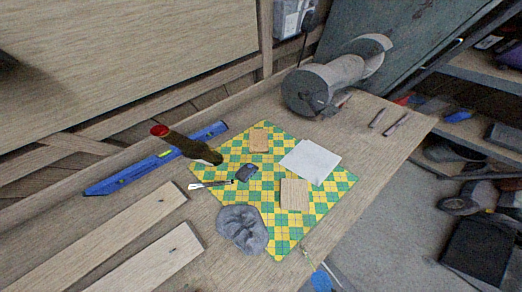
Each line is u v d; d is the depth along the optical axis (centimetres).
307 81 33.4
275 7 32.5
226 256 29.9
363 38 39.0
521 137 84.2
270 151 42.8
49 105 21.7
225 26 28.8
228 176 38.9
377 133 45.8
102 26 19.1
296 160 40.5
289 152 42.1
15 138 22.1
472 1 29.4
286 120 49.6
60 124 24.3
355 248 96.6
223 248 30.6
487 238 80.6
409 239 98.5
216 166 40.6
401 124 46.0
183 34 25.4
